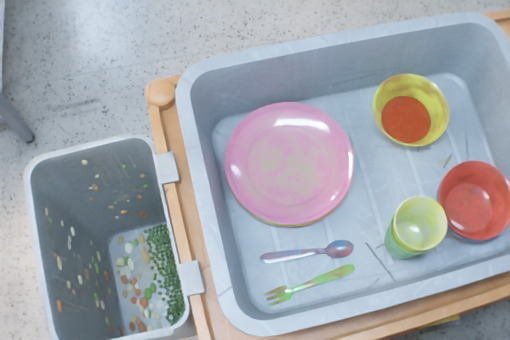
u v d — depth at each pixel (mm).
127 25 2064
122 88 1985
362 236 909
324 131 947
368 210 922
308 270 894
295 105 950
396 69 959
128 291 1274
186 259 889
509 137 891
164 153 936
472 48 929
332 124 941
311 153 939
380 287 880
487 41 896
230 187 906
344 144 931
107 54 2027
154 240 1304
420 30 878
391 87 956
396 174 941
